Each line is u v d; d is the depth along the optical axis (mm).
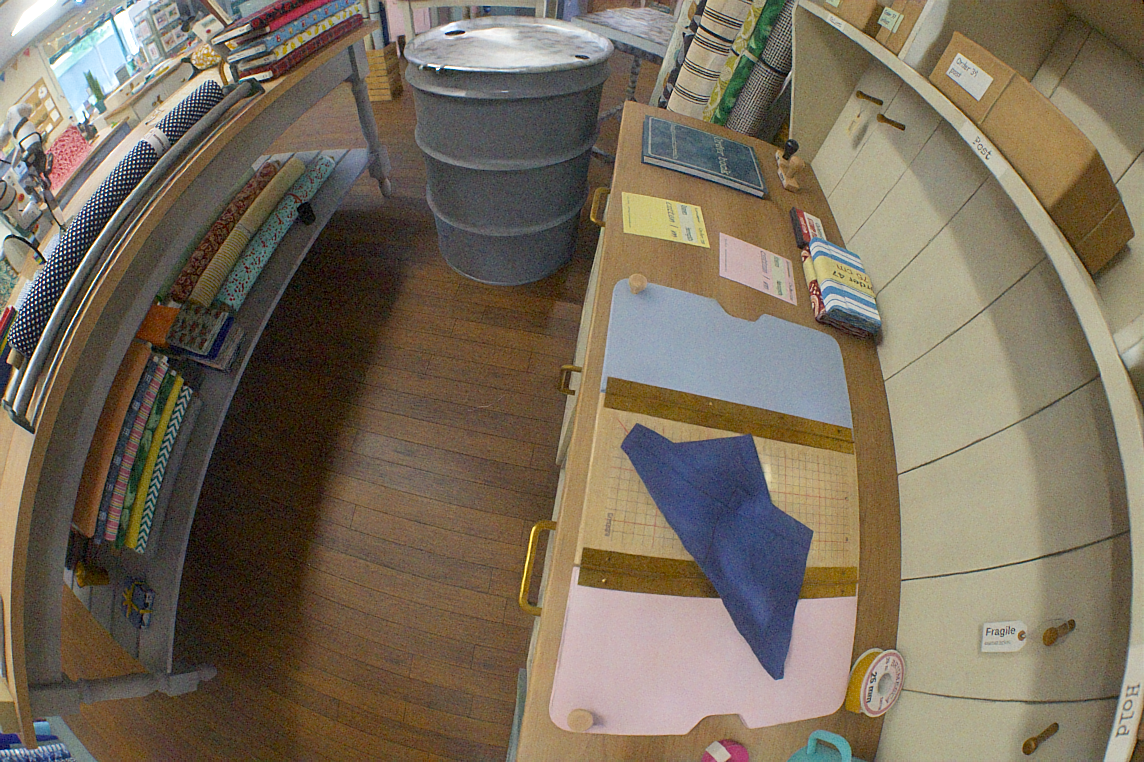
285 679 844
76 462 381
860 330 476
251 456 1127
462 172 1041
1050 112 73
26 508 203
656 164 594
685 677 295
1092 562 94
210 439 875
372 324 1388
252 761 664
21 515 187
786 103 768
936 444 348
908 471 394
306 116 2053
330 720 817
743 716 278
